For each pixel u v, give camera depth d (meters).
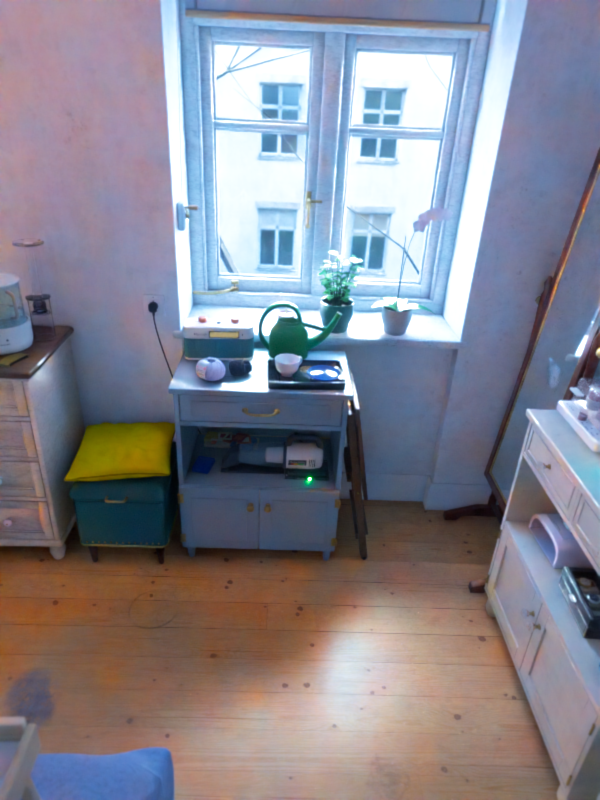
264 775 1.599
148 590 2.157
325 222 2.350
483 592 2.211
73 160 1.951
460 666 1.928
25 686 1.803
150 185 1.988
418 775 1.617
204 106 2.174
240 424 2.003
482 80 2.114
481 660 1.952
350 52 2.093
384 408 2.480
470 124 2.182
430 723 1.750
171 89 1.932
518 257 2.111
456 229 2.368
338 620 2.071
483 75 2.107
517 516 1.938
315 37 2.071
